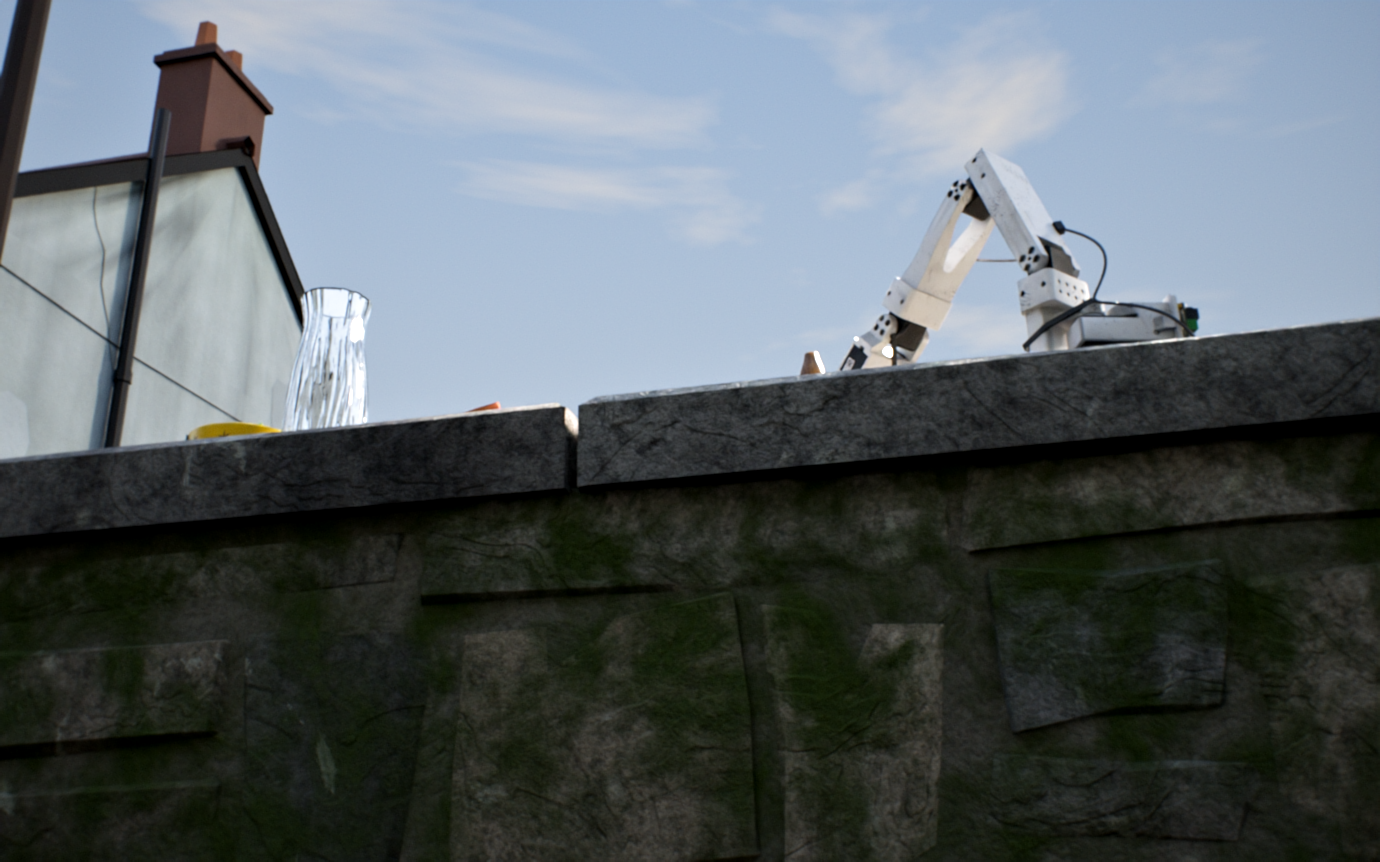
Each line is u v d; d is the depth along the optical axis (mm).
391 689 893
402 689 891
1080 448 1046
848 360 1175
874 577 844
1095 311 997
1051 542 824
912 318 1150
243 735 909
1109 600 795
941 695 807
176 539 980
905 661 818
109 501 981
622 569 881
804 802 799
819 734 814
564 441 909
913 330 1163
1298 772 744
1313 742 747
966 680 807
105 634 964
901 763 797
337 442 953
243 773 898
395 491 927
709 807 812
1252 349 816
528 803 841
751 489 882
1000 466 847
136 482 981
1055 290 1014
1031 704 787
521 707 867
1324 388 797
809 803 798
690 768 823
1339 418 992
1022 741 786
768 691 833
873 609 837
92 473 994
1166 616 785
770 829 802
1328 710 750
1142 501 814
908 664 817
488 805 847
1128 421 819
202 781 902
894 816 787
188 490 968
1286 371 806
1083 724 782
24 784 935
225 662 930
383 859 845
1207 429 1010
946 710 803
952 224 1123
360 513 1182
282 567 946
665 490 895
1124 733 774
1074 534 819
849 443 858
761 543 864
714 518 879
